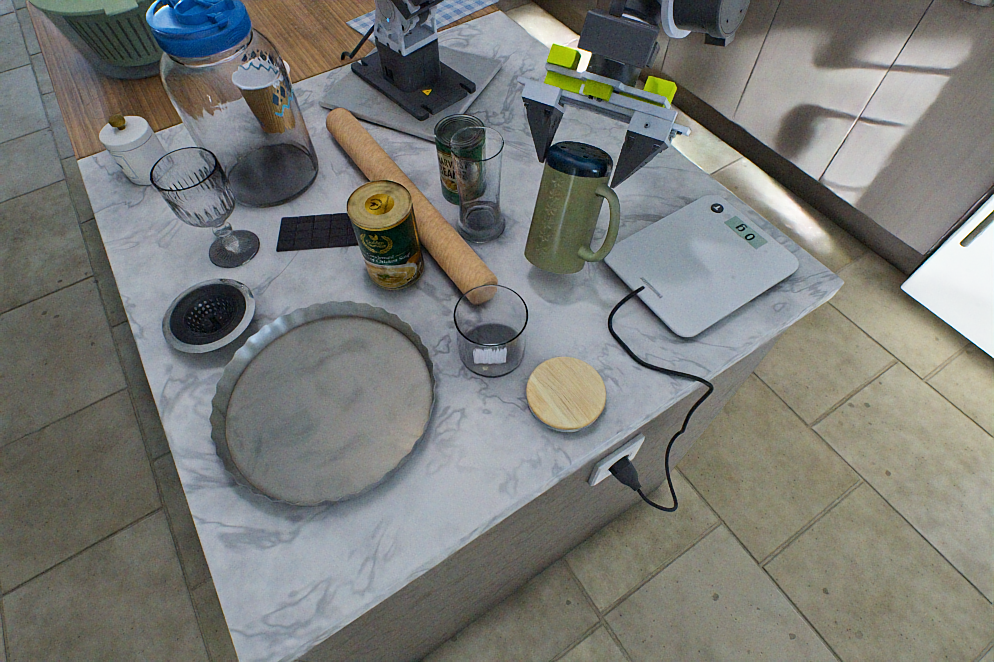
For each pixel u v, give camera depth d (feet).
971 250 5.097
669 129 1.834
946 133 4.963
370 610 2.013
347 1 3.814
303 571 1.795
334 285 2.443
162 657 4.233
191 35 2.075
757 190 6.922
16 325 5.974
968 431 5.125
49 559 4.641
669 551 4.595
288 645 1.680
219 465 1.996
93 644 4.289
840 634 4.240
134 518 4.816
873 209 5.875
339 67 3.376
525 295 2.395
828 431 5.149
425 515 1.886
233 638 1.694
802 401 5.322
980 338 5.400
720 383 2.715
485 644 4.245
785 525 4.691
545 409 2.015
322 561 1.810
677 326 2.223
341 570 1.794
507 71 3.321
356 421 2.077
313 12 3.740
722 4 1.623
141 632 4.329
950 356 5.568
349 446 2.023
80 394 5.497
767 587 4.432
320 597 1.751
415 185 2.787
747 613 4.332
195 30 2.041
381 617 2.216
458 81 3.136
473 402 2.117
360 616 1.993
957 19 4.513
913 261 5.986
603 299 2.376
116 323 5.964
